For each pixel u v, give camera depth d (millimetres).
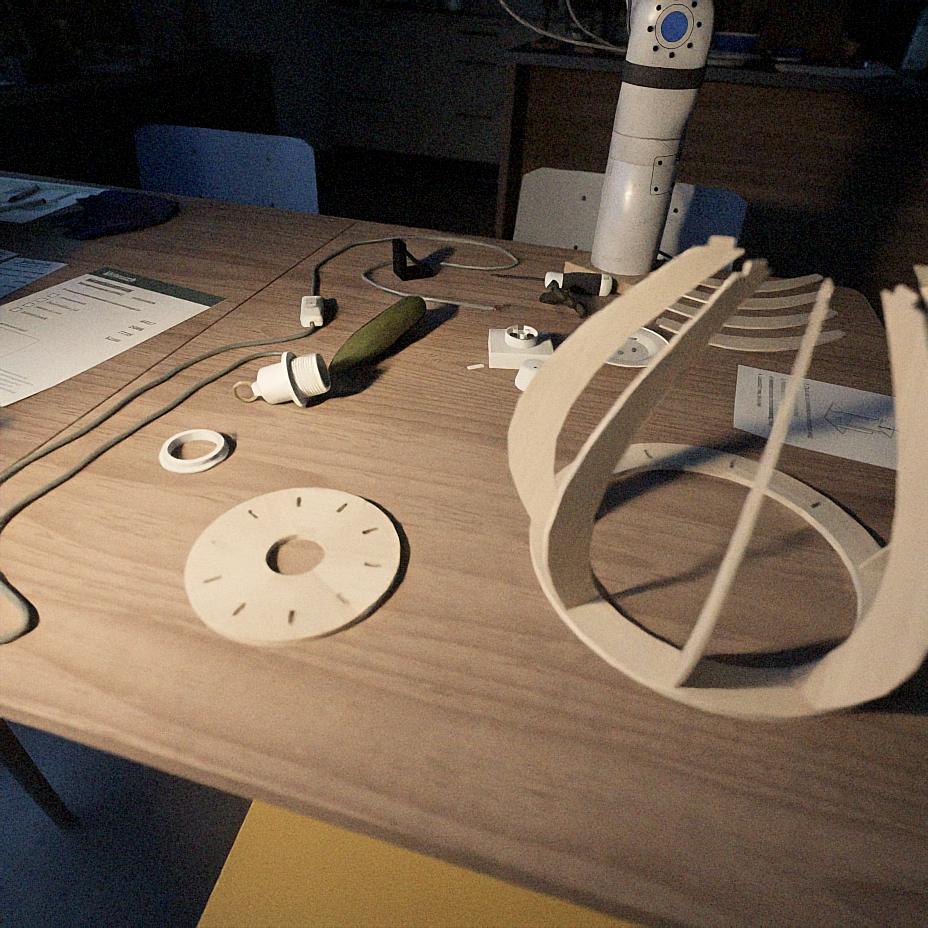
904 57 1893
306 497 494
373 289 840
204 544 449
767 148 2162
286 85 3708
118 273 840
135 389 617
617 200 827
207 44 2645
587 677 385
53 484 495
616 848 309
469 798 325
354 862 562
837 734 363
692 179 2278
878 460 581
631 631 407
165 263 876
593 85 2189
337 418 594
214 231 990
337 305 794
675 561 467
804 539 492
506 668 387
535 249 996
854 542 484
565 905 544
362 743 345
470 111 3982
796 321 816
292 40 3675
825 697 357
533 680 381
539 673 385
